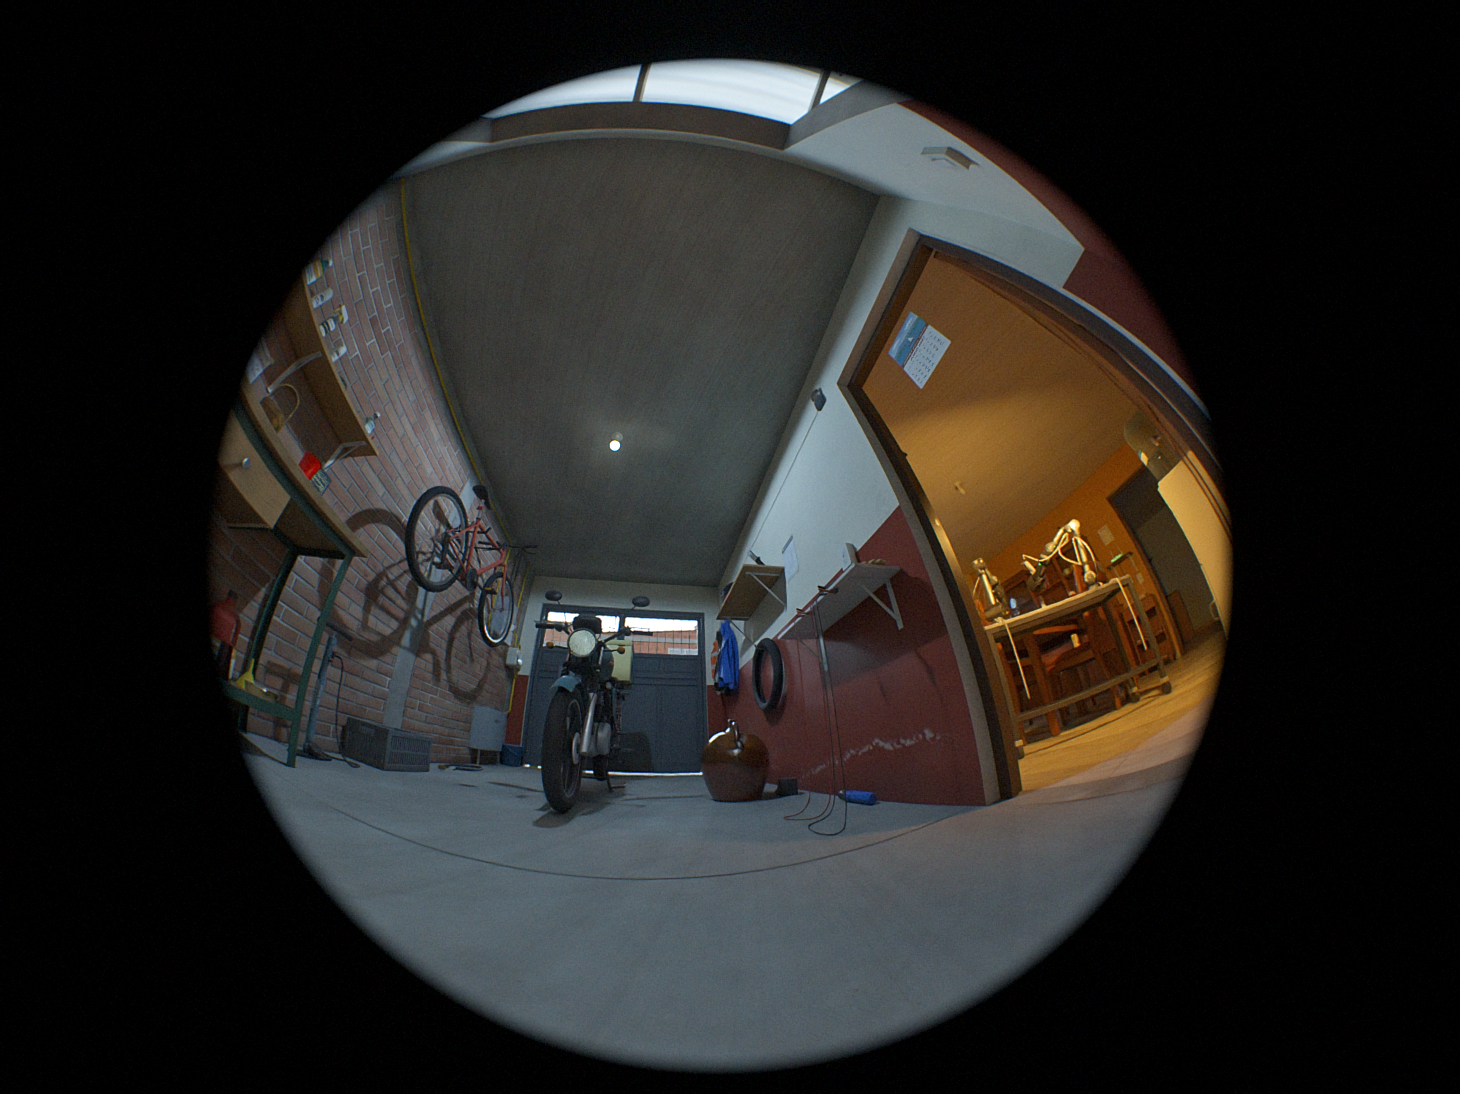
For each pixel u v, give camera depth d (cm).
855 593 134.5
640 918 34.4
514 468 265.3
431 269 111.7
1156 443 61.5
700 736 372.5
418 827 50.6
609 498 310.1
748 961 23.4
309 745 63.0
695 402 227.0
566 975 17.7
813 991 16.3
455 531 212.2
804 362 200.2
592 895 40.8
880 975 16.4
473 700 253.3
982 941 15.6
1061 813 37.6
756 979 19.6
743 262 143.4
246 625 49.0
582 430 240.2
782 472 252.1
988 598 158.3
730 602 281.5
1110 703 133.9
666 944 27.5
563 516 327.9
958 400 205.8
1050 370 165.5
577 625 173.7
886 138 35.2
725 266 145.4
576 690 135.1
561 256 129.6
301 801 28.5
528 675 359.7
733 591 263.9
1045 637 208.9
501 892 34.1
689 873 55.4
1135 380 36.7
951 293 137.9
